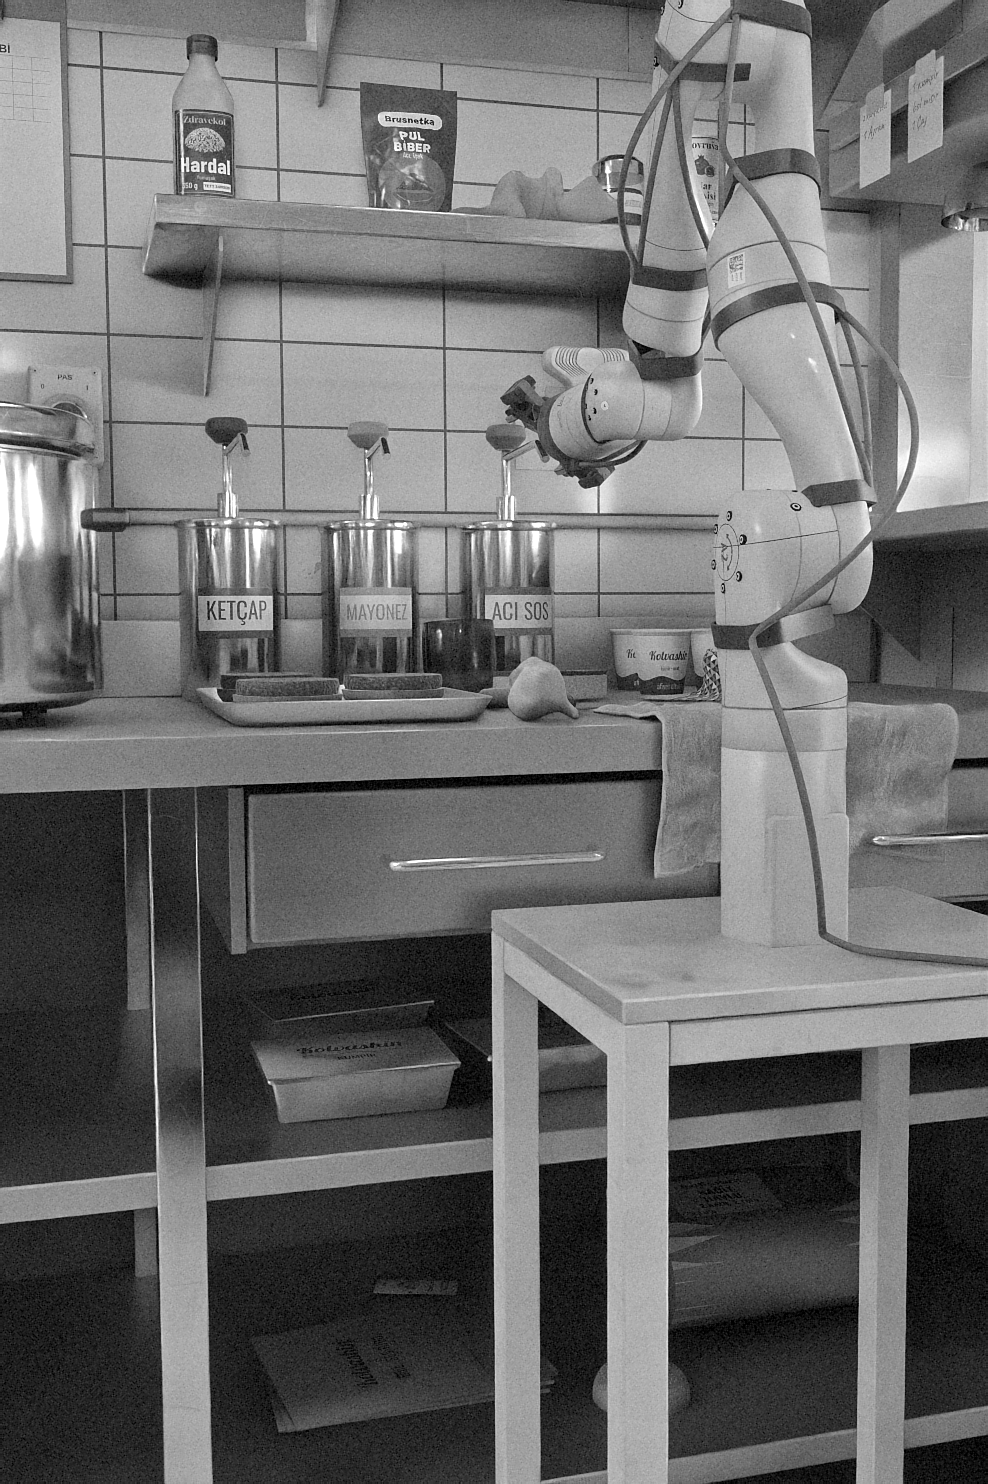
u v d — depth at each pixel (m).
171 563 1.819
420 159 1.763
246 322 1.822
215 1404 1.517
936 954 1.056
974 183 1.787
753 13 1.160
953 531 1.544
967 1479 1.731
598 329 1.942
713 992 0.980
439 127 1.782
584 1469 1.397
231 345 1.820
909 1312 1.706
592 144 1.922
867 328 2.044
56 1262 1.847
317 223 1.595
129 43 1.763
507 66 1.884
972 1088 1.472
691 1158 2.069
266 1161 1.288
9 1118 1.401
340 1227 1.941
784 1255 1.657
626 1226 0.974
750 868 1.122
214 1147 1.321
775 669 1.096
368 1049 1.449
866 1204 1.361
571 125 1.913
